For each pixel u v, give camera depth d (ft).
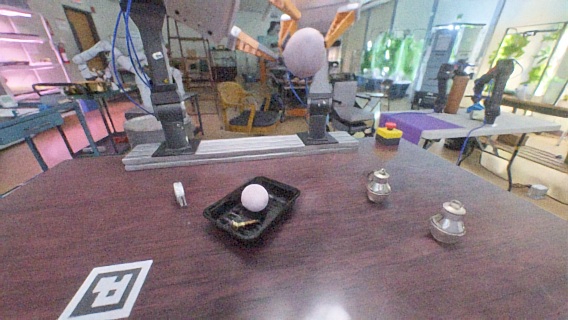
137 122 5.466
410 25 21.828
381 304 1.005
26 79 12.650
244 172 2.122
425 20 19.992
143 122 5.470
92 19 18.528
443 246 1.316
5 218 1.504
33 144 6.047
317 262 1.206
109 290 1.052
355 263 1.202
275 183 1.742
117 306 0.986
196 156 2.209
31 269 1.152
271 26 21.439
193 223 1.476
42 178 1.987
